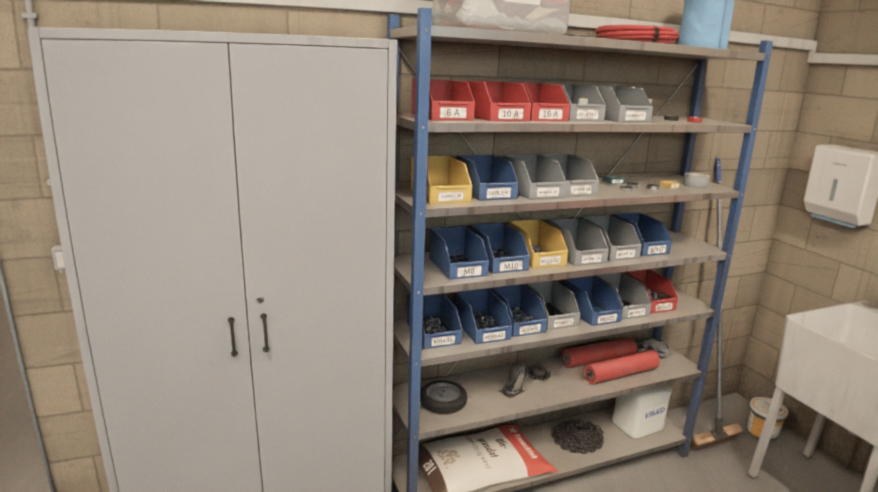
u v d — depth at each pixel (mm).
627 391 2489
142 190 1439
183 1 1724
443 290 1975
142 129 1396
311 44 1483
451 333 2111
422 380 2490
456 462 2396
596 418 2903
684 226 2804
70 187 1374
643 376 2588
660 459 2783
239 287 1612
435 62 2083
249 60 1439
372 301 1783
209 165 1482
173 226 1495
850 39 2585
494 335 2168
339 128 1579
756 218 2987
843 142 2668
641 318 2436
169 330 1575
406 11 1966
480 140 2248
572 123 1961
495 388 2450
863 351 2528
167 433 1665
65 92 1308
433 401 2249
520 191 2102
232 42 1415
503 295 2426
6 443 2656
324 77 1522
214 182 1500
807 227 2886
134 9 1681
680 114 2580
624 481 2624
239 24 1804
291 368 1751
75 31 1278
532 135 2327
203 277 1565
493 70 2177
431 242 2188
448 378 2514
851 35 2578
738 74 2637
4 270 1762
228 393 1698
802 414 2984
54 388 1930
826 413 2265
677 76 2508
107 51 1315
